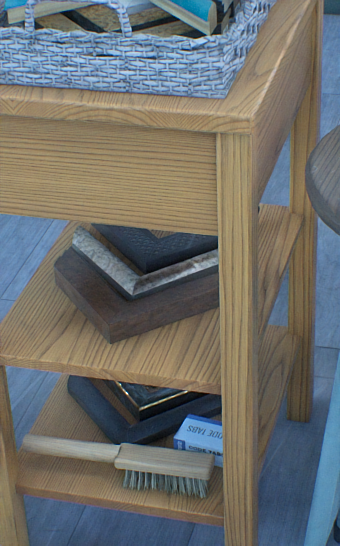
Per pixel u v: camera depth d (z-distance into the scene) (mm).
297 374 1847
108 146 1262
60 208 1317
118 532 1712
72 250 1607
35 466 1591
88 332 1487
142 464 1514
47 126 1268
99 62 1219
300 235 1721
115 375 1426
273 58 1294
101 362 1435
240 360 1348
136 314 1464
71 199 1307
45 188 1309
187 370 1415
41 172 1300
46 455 1608
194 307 1500
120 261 1582
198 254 1611
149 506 1522
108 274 1567
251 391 1368
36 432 1648
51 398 1708
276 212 1709
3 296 2223
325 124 2755
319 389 1960
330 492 1301
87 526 1724
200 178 1253
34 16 1343
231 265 1287
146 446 1538
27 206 1327
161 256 1583
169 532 1708
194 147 1236
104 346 1461
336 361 2020
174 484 1529
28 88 1255
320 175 1180
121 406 1687
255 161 1241
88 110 1224
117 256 1629
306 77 1559
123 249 1625
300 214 1702
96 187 1291
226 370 1361
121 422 1624
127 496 1537
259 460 1583
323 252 2304
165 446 1614
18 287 2246
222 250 1280
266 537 1692
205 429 1591
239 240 1268
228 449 1420
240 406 1382
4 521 1583
